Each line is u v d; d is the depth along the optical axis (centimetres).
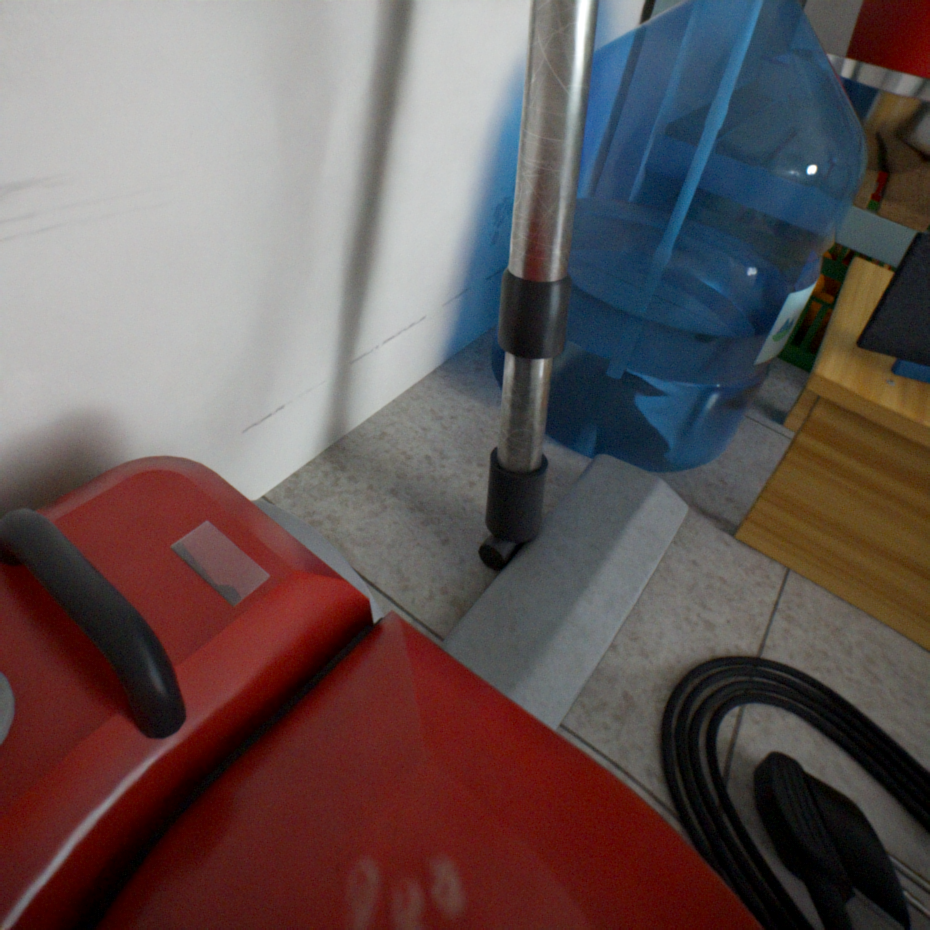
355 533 55.5
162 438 44.2
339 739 23.9
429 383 73.0
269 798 21.9
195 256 39.5
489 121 60.3
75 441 38.3
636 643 49.9
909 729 47.5
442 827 21.5
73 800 21.2
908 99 71.0
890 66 106.3
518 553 52.1
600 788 23.7
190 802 23.9
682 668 48.3
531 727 25.6
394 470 61.9
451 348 76.5
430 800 22.2
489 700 26.3
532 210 41.5
